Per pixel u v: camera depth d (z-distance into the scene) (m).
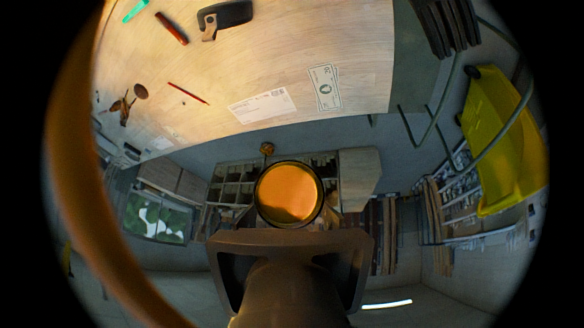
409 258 3.415
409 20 0.466
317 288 0.058
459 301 0.950
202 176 3.934
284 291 0.053
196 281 2.927
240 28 0.237
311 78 0.360
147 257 2.315
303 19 0.222
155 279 1.955
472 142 0.944
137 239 2.208
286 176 0.191
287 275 0.065
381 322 1.521
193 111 0.477
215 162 3.034
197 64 0.310
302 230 0.106
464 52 0.540
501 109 0.382
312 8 0.197
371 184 1.857
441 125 1.455
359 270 0.079
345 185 1.968
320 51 0.289
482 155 0.414
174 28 0.191
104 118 0.421
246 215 0.131
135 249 2.061
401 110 1.066
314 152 2.420
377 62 0.287
